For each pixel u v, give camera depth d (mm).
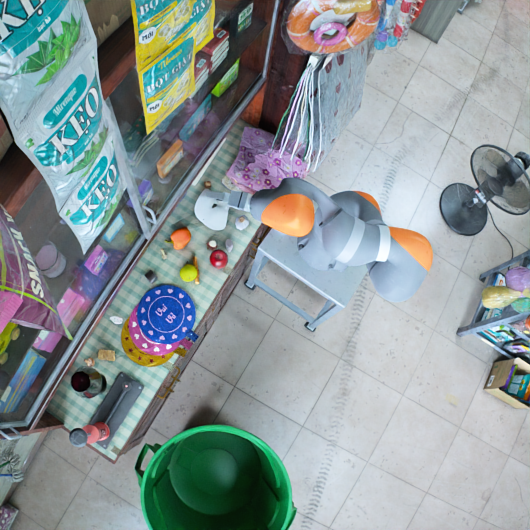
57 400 1792
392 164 3183
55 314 377
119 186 590
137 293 1936
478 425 2788
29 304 336
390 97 3329
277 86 1853
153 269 1968
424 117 3318
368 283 2952
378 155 3189
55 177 430
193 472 2538
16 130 335
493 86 3491
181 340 1899
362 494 2621
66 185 451
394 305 2933
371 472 2660
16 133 337
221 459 2573
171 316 1913
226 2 1186
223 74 1445
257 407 2699
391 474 2666
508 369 2654
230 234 2038
